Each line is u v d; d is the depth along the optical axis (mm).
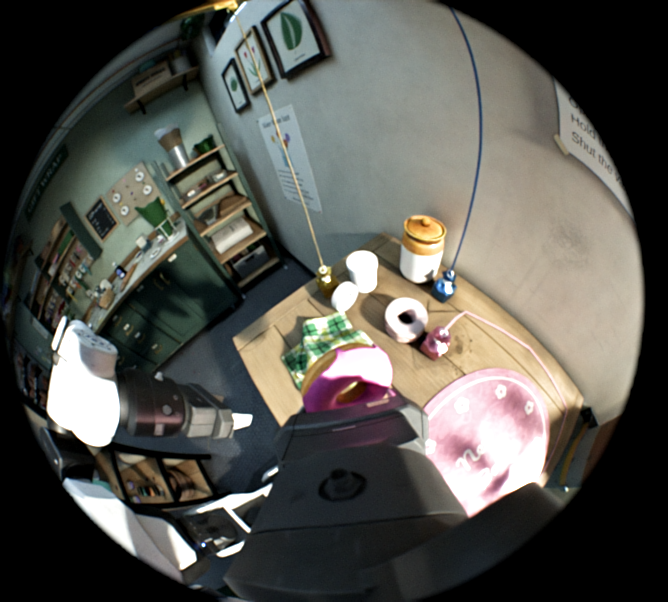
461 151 249
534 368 261
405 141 337
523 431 190
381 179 493
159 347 1389
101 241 969
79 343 71
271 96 498
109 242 1057
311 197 893
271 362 451
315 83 340
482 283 413
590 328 115
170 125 679
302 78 343
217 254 1634
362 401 191
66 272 654
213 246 1760
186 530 111
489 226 309
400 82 207
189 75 507
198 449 1023
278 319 522
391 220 582
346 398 200
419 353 386
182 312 1410
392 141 365
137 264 1158
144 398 129
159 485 439
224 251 1629
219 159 1373
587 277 110
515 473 134
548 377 226
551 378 218
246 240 1638
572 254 137
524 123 87
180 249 1131
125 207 1008
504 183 215
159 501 358
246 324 1664
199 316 1540
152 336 1290
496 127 145
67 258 665
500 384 281
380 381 190
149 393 139
